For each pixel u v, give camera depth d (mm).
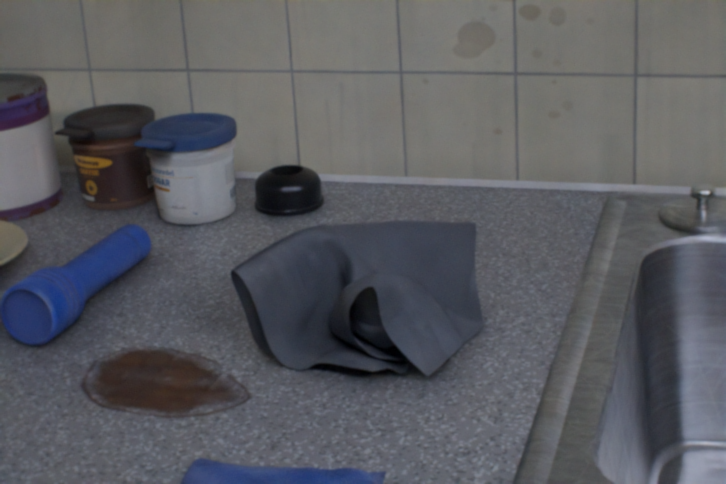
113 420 760
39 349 860
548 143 1095
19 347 865
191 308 910
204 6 1137
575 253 964
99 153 1098
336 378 795
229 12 1133
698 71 1037
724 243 968
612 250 958
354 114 1135
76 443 737
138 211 1114
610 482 661
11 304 858
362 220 1059
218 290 938
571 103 1077
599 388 757
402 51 1102
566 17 1052
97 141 1093
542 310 871
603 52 1054
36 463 718
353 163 1152
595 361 790
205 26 1144
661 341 986
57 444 737
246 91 1156
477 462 692
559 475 670
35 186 1116
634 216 1023
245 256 998
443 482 675
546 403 741
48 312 851
